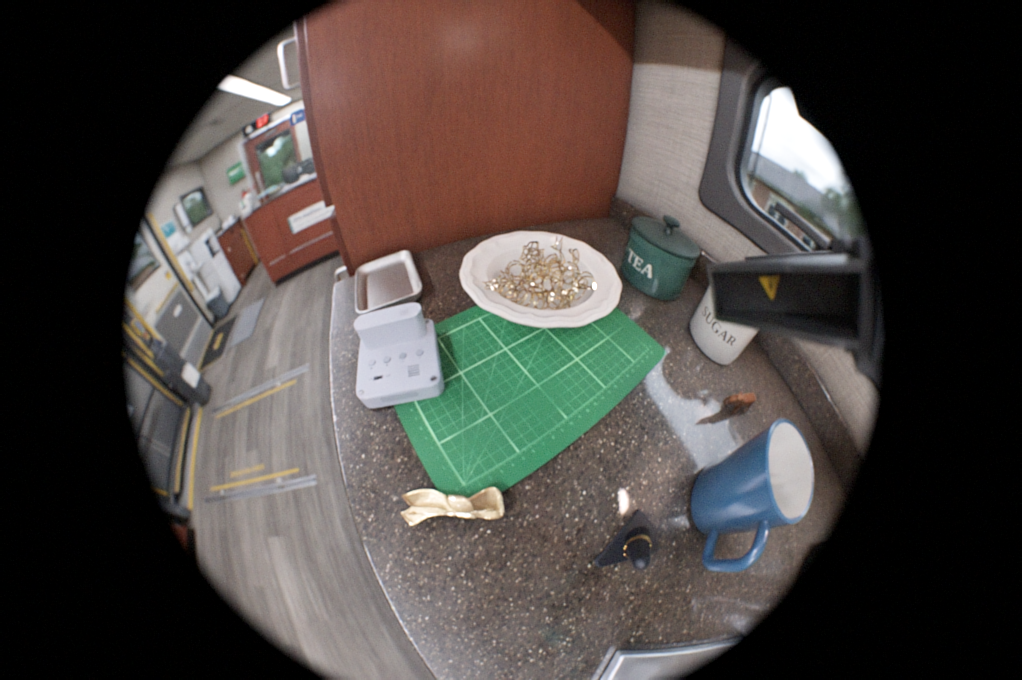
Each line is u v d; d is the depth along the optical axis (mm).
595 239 420
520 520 155
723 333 217
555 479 176
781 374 218
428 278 336
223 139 863
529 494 169
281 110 1210
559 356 249
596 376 234
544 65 208
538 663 65
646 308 303
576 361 245
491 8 108
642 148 341
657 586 100
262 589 336
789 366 201
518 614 100
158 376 573
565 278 319
